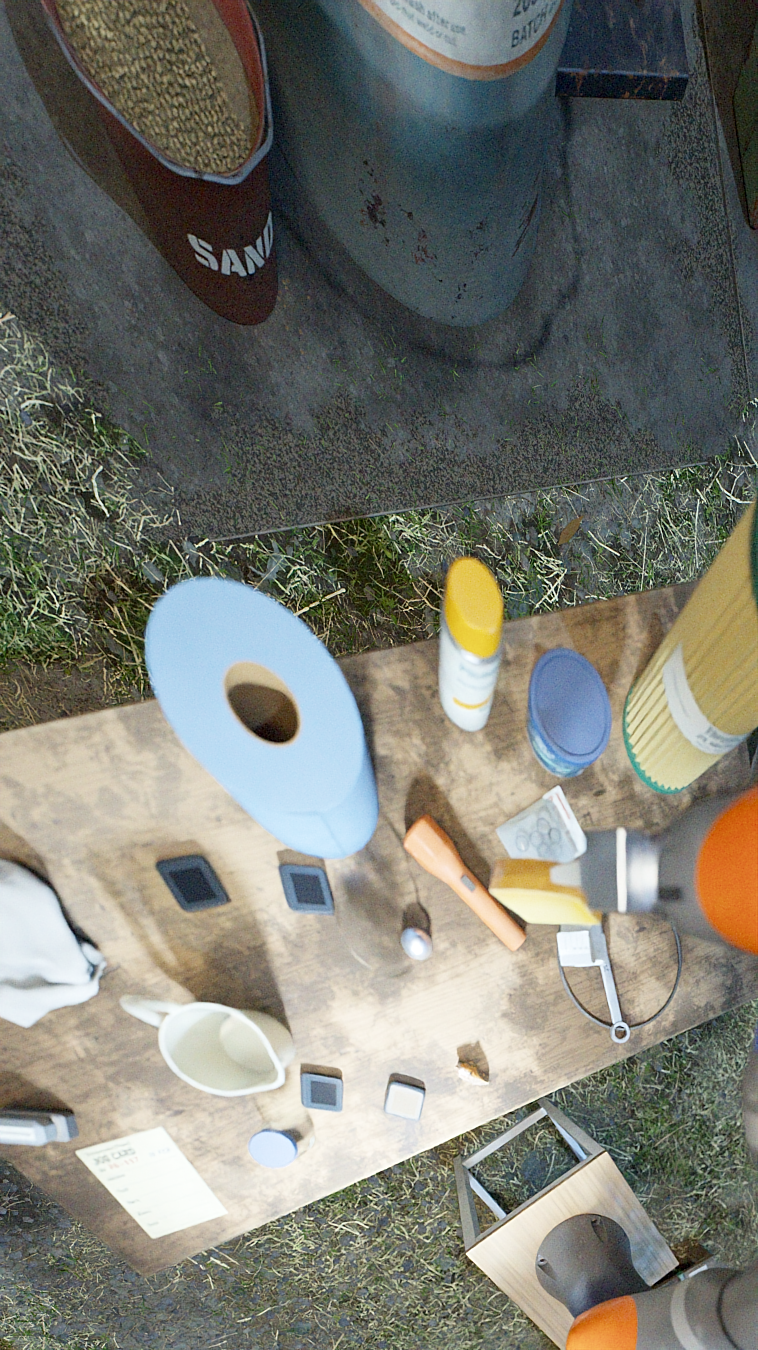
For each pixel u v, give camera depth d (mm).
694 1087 1971
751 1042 2007
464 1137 1675
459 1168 1545
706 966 948
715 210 1128
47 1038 622
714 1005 986
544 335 1093
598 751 683
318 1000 721
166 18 716
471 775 697
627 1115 1899
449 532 1148
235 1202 773
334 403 1013
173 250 848
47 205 823
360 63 750
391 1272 1747
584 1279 973
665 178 1081
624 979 893
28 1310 1364
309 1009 721
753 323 1223
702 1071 1963
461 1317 1929
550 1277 1069
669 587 710
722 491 1322
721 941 425
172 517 984
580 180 1036
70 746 546
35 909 547
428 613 1182
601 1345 755
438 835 668
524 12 732
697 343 1196
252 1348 1646
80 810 566
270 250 871
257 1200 784
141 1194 719
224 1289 1547
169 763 580
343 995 731
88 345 882
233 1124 734
